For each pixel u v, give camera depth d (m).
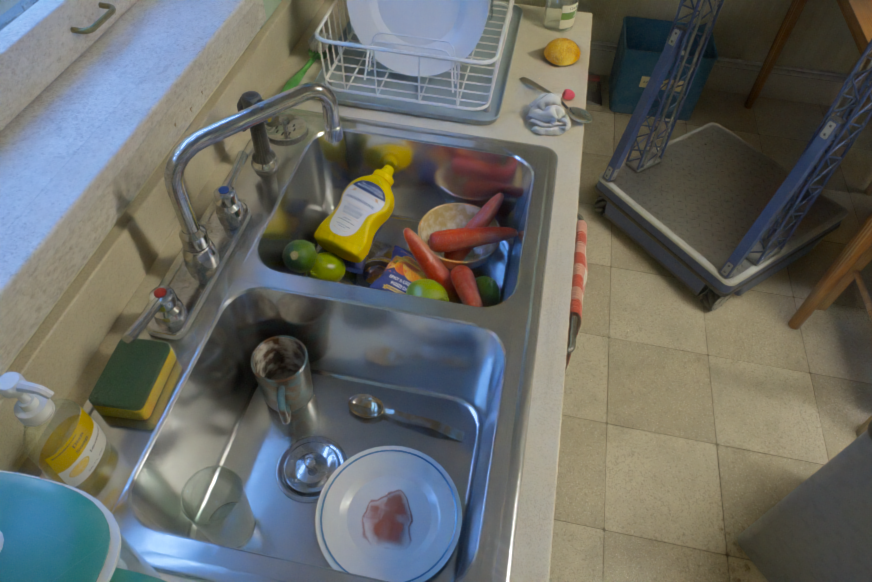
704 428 1.790
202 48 0.889
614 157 2.121
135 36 0.901
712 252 1.978
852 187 2.485
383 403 0.984
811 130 2.717
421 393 0.997
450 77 1.241
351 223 1.091
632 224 2.156
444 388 0.983
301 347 0.937
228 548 0.663
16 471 0.706
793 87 2.809
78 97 0.803
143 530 0.672
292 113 1.149
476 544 0.683
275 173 1.043
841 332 2.025
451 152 1.116
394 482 0.898
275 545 0.842
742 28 2.674
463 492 0.898
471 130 1.140
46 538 0.427
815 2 2.542
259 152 1.026
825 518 1.283
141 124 0.776
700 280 1.997
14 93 0.762
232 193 0.924
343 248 1.074
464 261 1.089
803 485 1.315
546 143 1.123
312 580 0.646
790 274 2.178
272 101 0.770
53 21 0.803
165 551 0.659
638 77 2.602
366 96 1.190
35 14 0.792
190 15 0.943
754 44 2.715
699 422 1.801
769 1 2.573
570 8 1.330
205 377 0.840
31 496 0.445
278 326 0.949
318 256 1.086
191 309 0.841
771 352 1.966
